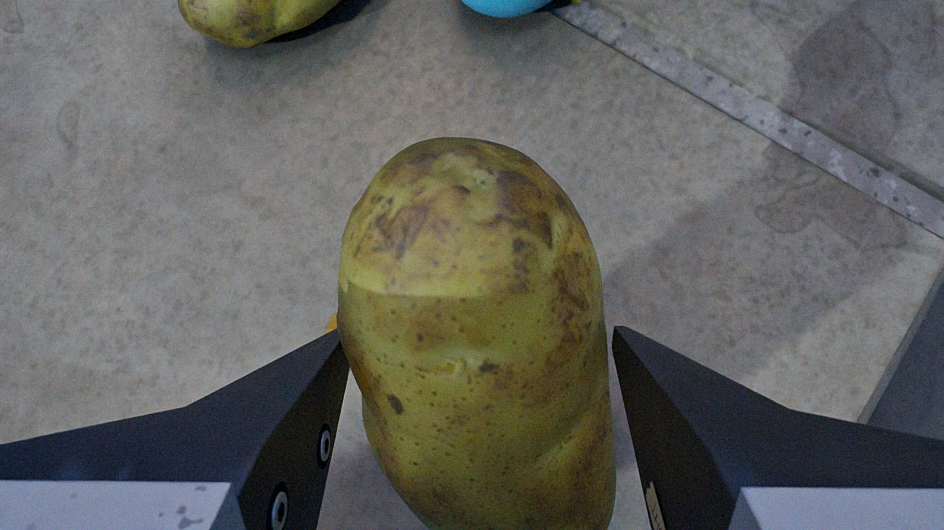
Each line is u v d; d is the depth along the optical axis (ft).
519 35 0.997
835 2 0.980
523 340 0.326
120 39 1.031
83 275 0.931
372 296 0.327
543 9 1.006
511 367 0.329
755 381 0.846
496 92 0.973
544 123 0.956
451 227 0.312
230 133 0.978
